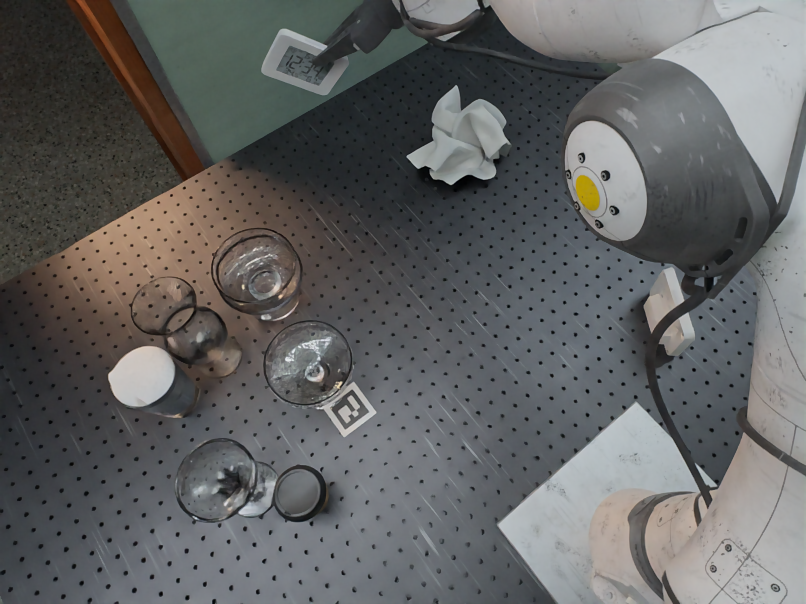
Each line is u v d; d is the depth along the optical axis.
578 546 0.696
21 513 0.730
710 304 0.849
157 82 0.875
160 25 0.814
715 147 0.239
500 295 0.857
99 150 1.976
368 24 0.697
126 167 1.944
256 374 0.808
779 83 0.243
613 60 0.347
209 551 0.709
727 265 0.268
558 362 0.811
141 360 0.679
